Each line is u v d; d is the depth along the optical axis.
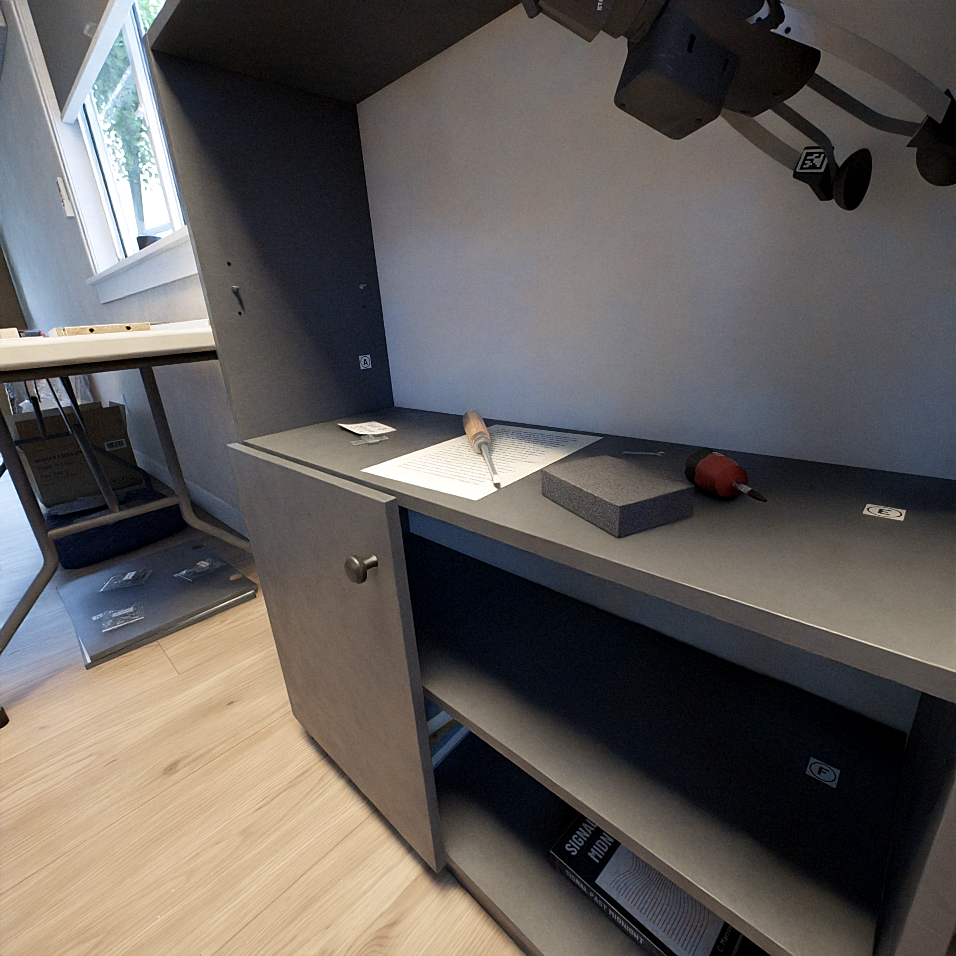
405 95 0.672
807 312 0.428
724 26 0.254
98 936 0.627
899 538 0.308
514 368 0.675
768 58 0.265
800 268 0.422
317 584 0.614
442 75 0.621
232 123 0.630
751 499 0.382
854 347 0.412
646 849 0.381
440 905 0.633
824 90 0.289
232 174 0.640
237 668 1.102
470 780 0.715
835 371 0.426
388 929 0.612
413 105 0.667
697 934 0.506
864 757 0.441
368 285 0.813
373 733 0.626
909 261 0.374
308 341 0.756
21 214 3.302
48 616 1.368
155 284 1.677
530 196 0.583
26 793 0.834
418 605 0.722
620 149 0.497
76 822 0.777
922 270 0.371
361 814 0.756
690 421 0.526
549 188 0.563
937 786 0.247
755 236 0.438
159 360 1.062
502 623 0.667
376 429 0.717
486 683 0.561
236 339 0.680
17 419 2.370
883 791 0.410
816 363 0.434
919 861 0.245
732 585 0.272
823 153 0.354
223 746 0.899
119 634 1.203
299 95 0.682
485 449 0.520
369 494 0.466
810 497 0.377
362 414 0.840
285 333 0.728
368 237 0.797
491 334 0.686
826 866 0.360
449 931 0.605
